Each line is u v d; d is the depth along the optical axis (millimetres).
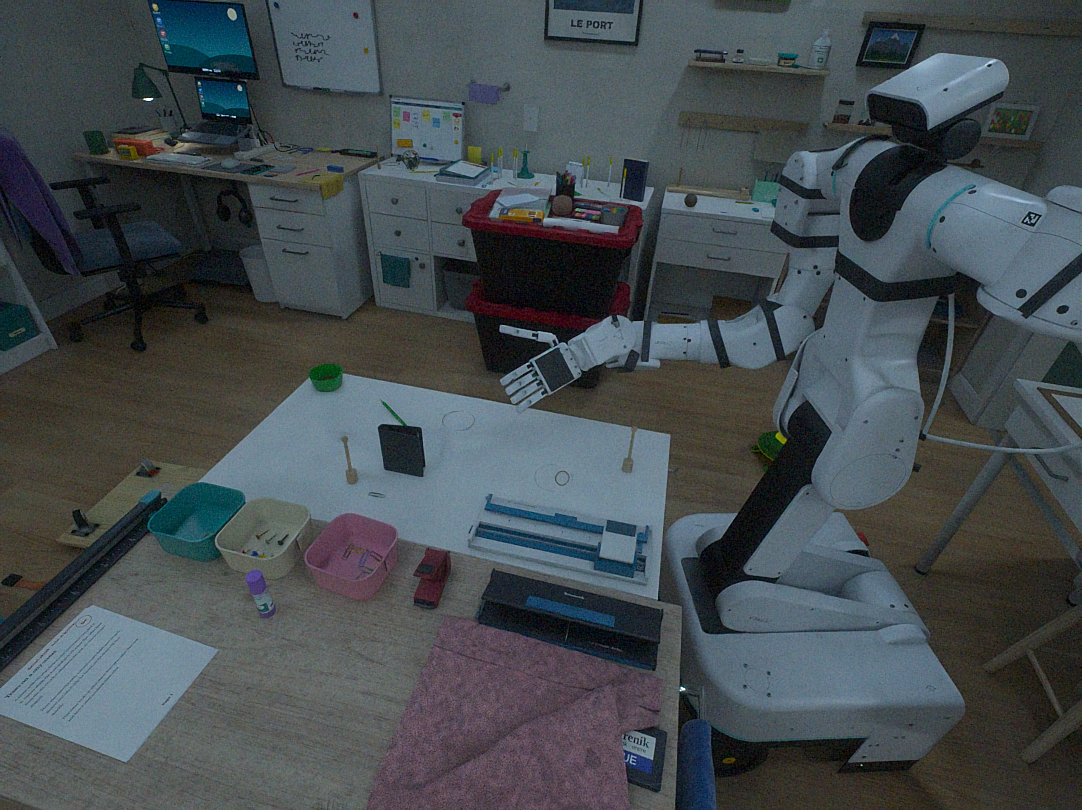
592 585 859
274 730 671
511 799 621
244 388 2491
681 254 2648
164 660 732
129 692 697
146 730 663
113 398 2388
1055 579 1843
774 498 1097
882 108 723
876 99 733
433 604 809
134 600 802
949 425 2518
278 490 1015
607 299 2332
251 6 2864
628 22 2510
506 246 2266
